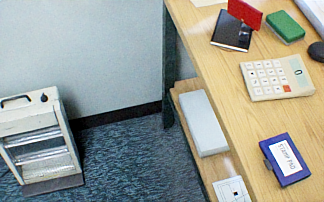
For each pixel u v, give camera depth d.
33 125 1.443
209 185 1.448
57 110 1.415
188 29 1.112
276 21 1.091
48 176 1.760
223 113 0.937
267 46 1.073
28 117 1.399
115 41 1.576
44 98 1.416
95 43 1.554
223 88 0.983
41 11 1.356
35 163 1.732
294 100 0.960
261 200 0.802
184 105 1.605
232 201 1.404
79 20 1.440
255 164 0.854
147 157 1.885
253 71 0.993
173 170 1.843
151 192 1.775
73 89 1.729
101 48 1.585
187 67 1.824
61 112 1.433
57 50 1.525
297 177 0.815
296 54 1.019
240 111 0.941
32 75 1.591
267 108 0.946
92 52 1.588
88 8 1.409
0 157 1.876
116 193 1.772
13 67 1.524
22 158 1.674
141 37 1.598
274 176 0.835
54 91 1.464
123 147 1.918
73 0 1.361
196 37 1.092
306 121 0.921
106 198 1.756
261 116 0.931
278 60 1.017
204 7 1.172
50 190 1.754
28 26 1.390
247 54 1.054
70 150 1.640
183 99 1.623
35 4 1.324
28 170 1.759
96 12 1.434
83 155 1.890
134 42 1.609
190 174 1.829
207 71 1.017
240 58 1.045
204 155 1.507
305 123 0.918
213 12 1.158
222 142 1.499
